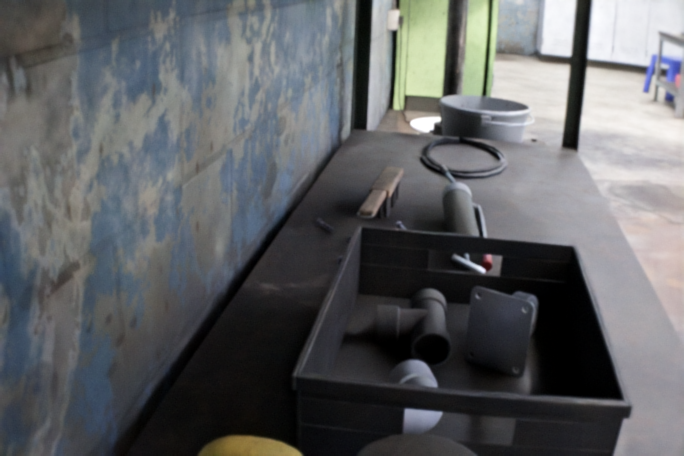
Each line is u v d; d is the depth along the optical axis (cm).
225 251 111.8
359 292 105.2
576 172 182.5
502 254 100.4
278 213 145.2
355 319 97.9
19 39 50.6
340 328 89.4
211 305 106.9
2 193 51.1
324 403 65.6
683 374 89.1
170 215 87.6
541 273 100.5
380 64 304.2
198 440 73.4
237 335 95.5
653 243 193.9
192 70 89.8
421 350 88.5
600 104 410.9
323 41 174.6
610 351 70.6
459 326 97.2
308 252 124.0
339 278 85.1
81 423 66.6
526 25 626.1
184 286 94.6
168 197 86.4
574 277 94.8
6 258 52.3
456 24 253.1
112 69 67.7
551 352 91.1
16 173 52.8
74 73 60.3
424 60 343.0
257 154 125.3
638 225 207.8
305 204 147.9
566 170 183.8
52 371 60.6
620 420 62.3
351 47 220.0
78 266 64.8
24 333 55.6
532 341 93.8
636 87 498.1
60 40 57.0
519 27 627.6
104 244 70.1
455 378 84.7
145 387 83.1
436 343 88.1
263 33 120.8
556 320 99.8
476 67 340.7
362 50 207.9
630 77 552.1
